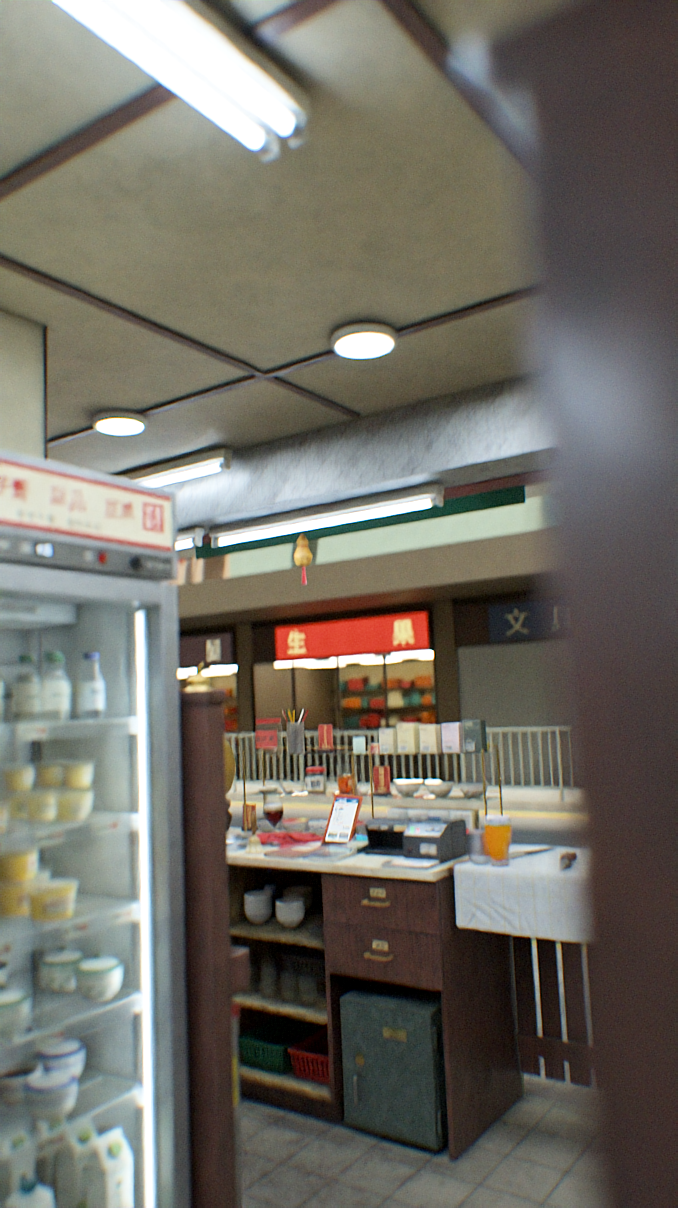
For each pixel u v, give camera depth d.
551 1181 2.674
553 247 0.403
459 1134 2.852
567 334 0.396
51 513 1.828
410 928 2.936
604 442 0.383
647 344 0.375
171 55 1.489
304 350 2.890
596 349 0.388
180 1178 1.944
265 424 3.629
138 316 2.581
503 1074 3.144
